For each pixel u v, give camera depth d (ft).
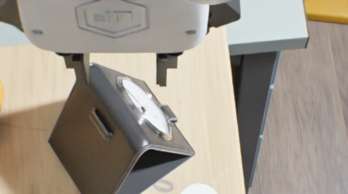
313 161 5.093
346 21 5.418
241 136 3.492
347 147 5.122
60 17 1.237
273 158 5.110
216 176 2.007
